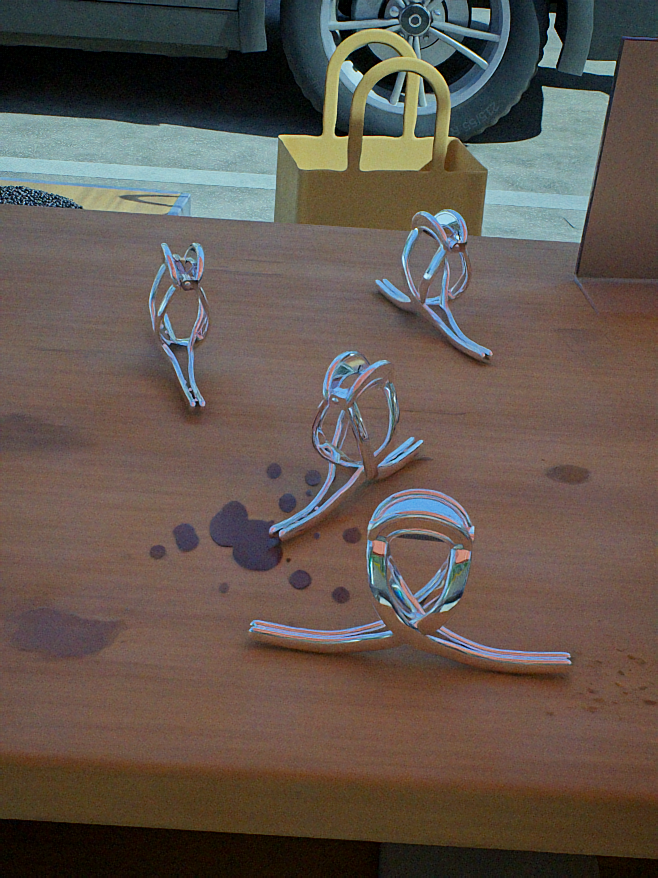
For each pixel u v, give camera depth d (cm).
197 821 54.2
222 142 457.0
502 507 70.9
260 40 449.1
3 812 54.1
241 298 91.0
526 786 53.8
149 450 73.6
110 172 425.4
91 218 101.4
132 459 72.7
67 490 69.7
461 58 568.4
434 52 458.2
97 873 110.5
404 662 59.7
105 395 78.5
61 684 57.1
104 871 110.8
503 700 57.9
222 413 77.5
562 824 54.1
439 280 95.6
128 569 64.3
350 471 70.8
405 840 54.4
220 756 54.0
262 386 80.6
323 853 113.8
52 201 213.7
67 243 97.1
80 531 66.7
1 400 77.2
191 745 54.4
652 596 65.0
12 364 81.0
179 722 55.5
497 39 450.5
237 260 96.4
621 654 61.1
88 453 72.9
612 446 77.1
